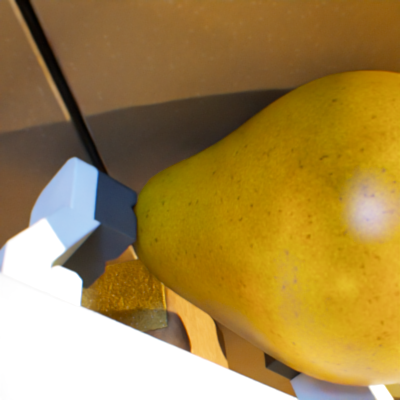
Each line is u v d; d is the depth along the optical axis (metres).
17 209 0.183
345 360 0.135
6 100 0.148
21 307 0.111
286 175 0.129
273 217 0.129
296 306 0.130
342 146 0.126
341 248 0.124
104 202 0.153
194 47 0.144
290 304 0.130
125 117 0.159
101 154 0.169
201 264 0.143
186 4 0.134
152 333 0.207
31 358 0.107
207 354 0.235
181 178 0.152
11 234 0.192
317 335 0.132
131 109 0.157
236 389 0.133
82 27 0.135
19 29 0.133
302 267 0.127
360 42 0.150
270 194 0.130
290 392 0.359
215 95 0.157
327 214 0.125
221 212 0.137
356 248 0.124
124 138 0.165
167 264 0.152
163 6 0.134
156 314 0.208
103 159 0.171
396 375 0.141
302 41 0.147
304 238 0.126
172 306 0.210
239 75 0.153
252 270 0.132
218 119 0.165
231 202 0.136
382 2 0.142
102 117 0.158
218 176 0.141
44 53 0.143
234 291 0.138
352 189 0.124
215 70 0.151
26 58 0.139
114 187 0.158
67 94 0.158
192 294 0.152
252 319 0.139
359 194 0.124
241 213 0.133
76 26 0.134
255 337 0.144
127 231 0.153
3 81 0.143
